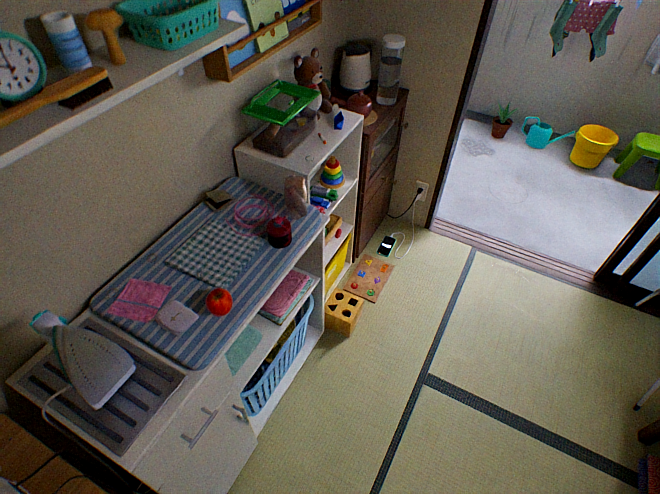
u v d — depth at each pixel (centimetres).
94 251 104.4
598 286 211.3
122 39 88.7
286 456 154.6
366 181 177.9
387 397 170.5
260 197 132.1
